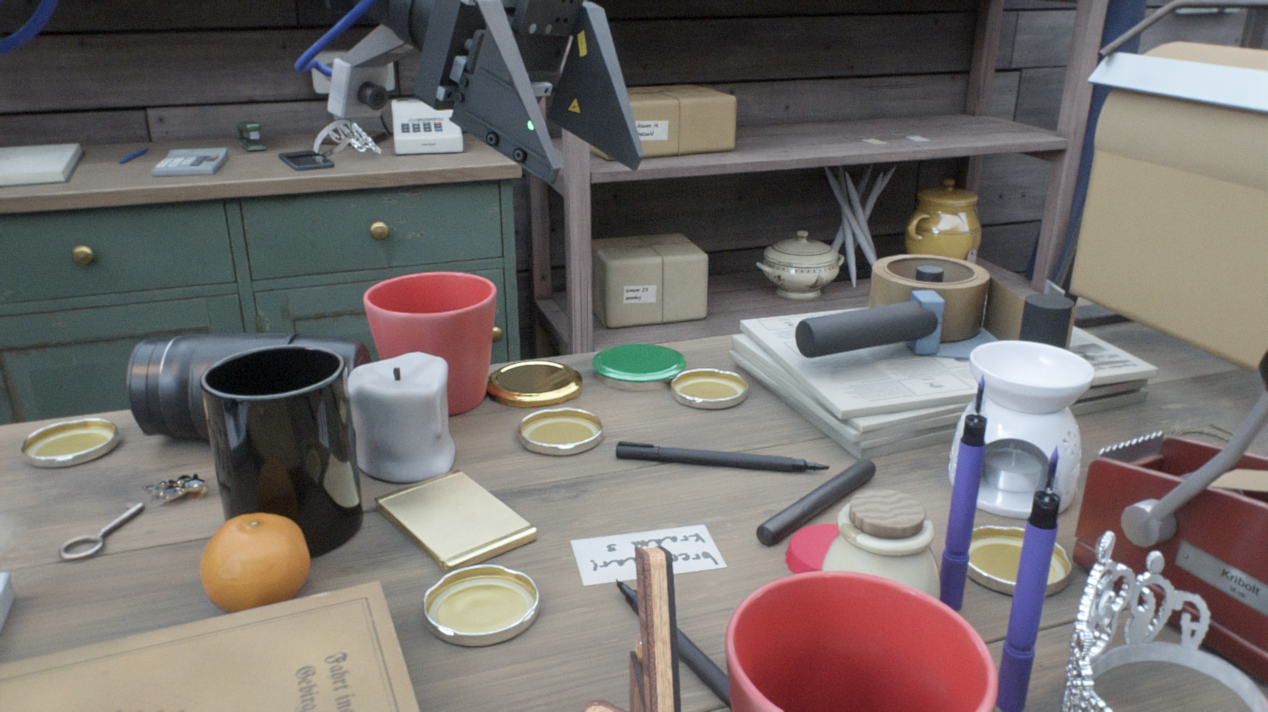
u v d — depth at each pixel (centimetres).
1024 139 231.2
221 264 179.0
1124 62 87.9
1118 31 224.6
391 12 59.8
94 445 76.5
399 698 47.1
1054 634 55.6
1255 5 92.4
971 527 55.5
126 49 199.4
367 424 69.8
